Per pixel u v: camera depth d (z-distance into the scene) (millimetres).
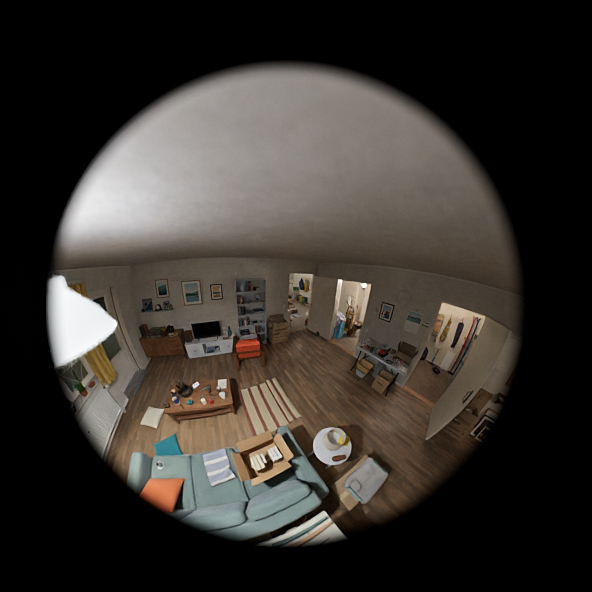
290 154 168
